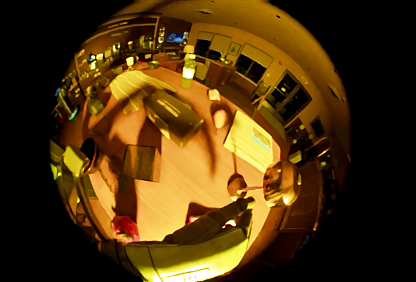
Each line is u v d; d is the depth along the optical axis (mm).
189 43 2888
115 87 332
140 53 1686
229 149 312
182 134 206
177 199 190
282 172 91
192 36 2462
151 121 288
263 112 2796
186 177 229
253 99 3141
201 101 421
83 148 100
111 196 122
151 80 433
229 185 237
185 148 273
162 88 405
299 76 1201
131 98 317
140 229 106
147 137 254
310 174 814
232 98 2487
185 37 2539
